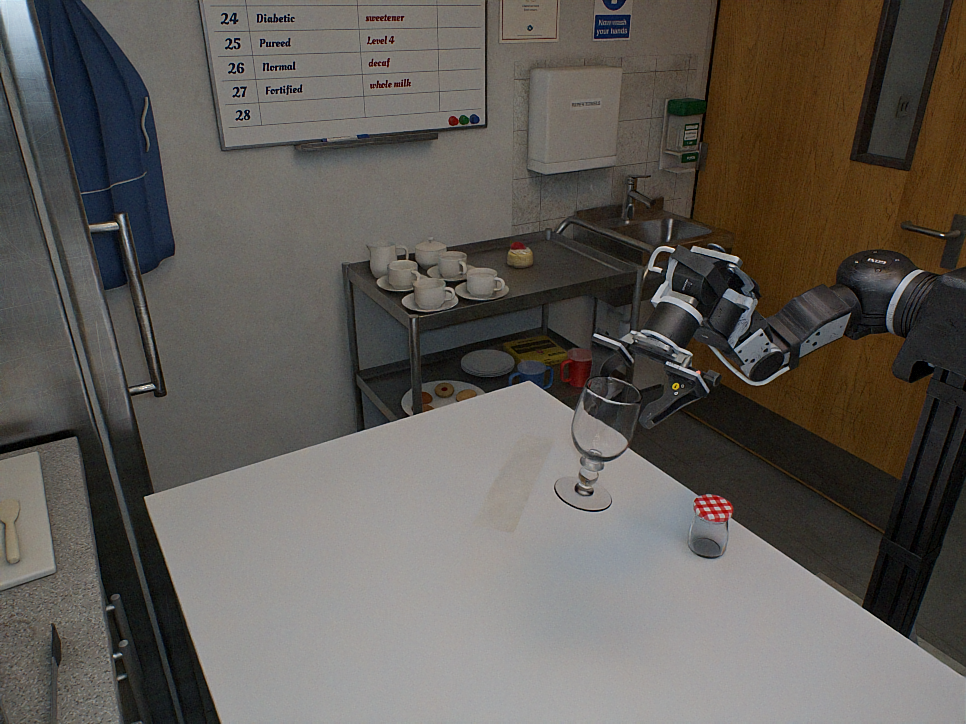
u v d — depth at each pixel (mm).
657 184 2651
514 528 1146
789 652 930
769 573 1058
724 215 2658
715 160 2638
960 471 1056
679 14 2414
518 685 884
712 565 1073
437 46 2028
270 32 1801
